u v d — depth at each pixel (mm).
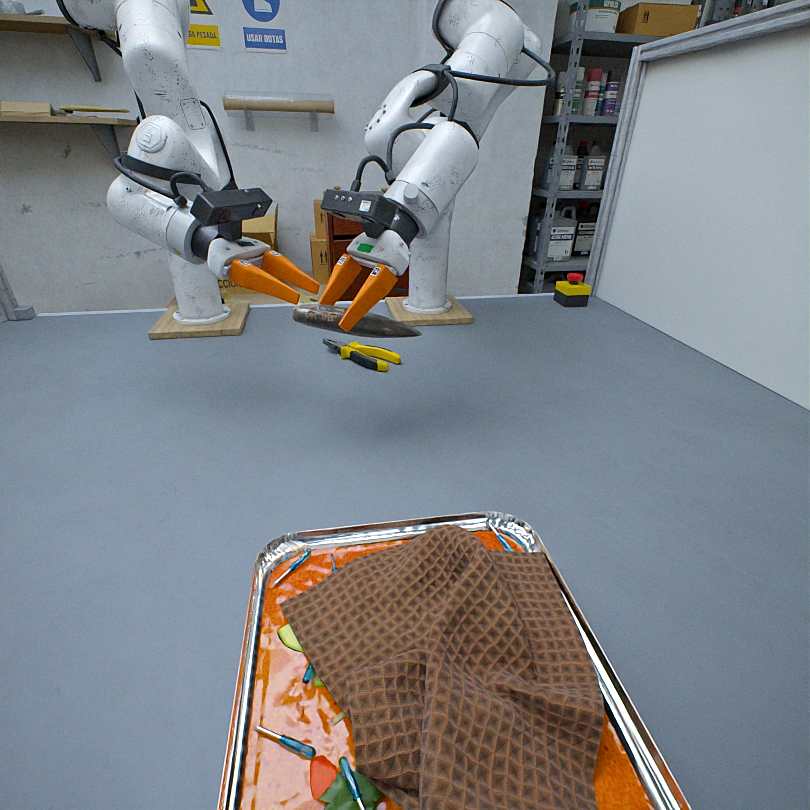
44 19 1803
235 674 371
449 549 388
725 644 401
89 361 885
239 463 614
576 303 1237
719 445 672
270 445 652
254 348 955
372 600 369
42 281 2459
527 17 2010
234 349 948
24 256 2386
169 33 633
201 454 630
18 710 345
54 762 317
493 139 2224
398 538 439
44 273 2443
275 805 263
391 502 553
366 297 560
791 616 427
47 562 466
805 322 761
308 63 2228
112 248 2449
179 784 307
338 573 390
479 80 619
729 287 897
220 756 322
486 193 2342
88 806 296
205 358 907
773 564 480
